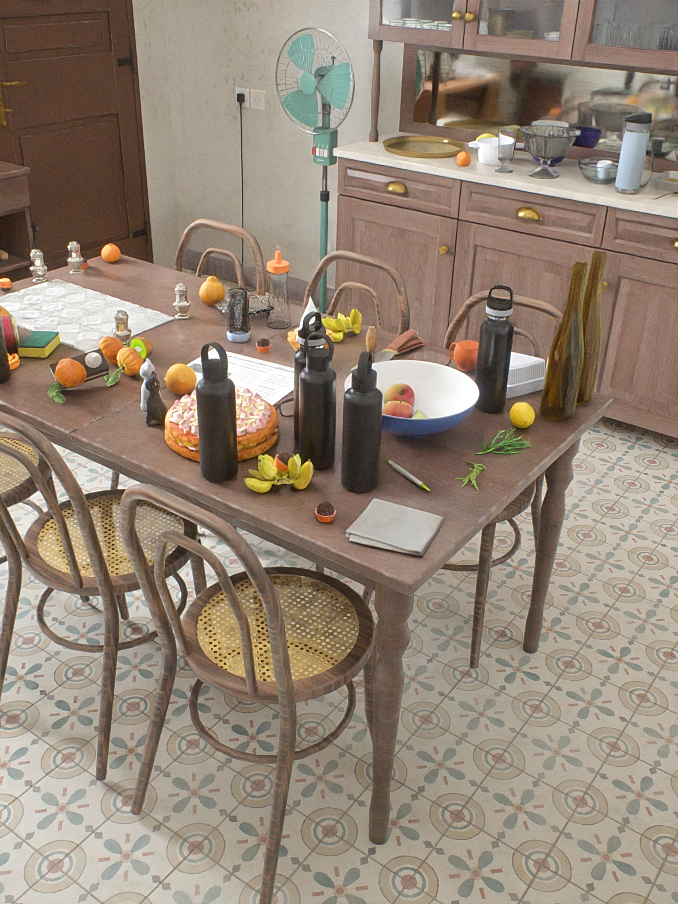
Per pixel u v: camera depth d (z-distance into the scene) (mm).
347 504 1751
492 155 3505
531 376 2162
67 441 1984
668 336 3233
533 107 3652
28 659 2461
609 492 3261
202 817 2045
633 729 2302
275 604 1515
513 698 2381
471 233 3521
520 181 3317
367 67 4064
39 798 2080
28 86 4125
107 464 2042
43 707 2315
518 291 3502
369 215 3761
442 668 2470
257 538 2964
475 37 3404
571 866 1966
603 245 3240
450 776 2160
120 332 2331
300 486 1780
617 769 2193
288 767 1762
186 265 5193
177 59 4668
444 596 2733
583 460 3453
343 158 3727
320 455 1843
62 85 4263
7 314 2385
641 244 3167
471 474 1841
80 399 2101
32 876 1915
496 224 3446
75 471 3291
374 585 1691
